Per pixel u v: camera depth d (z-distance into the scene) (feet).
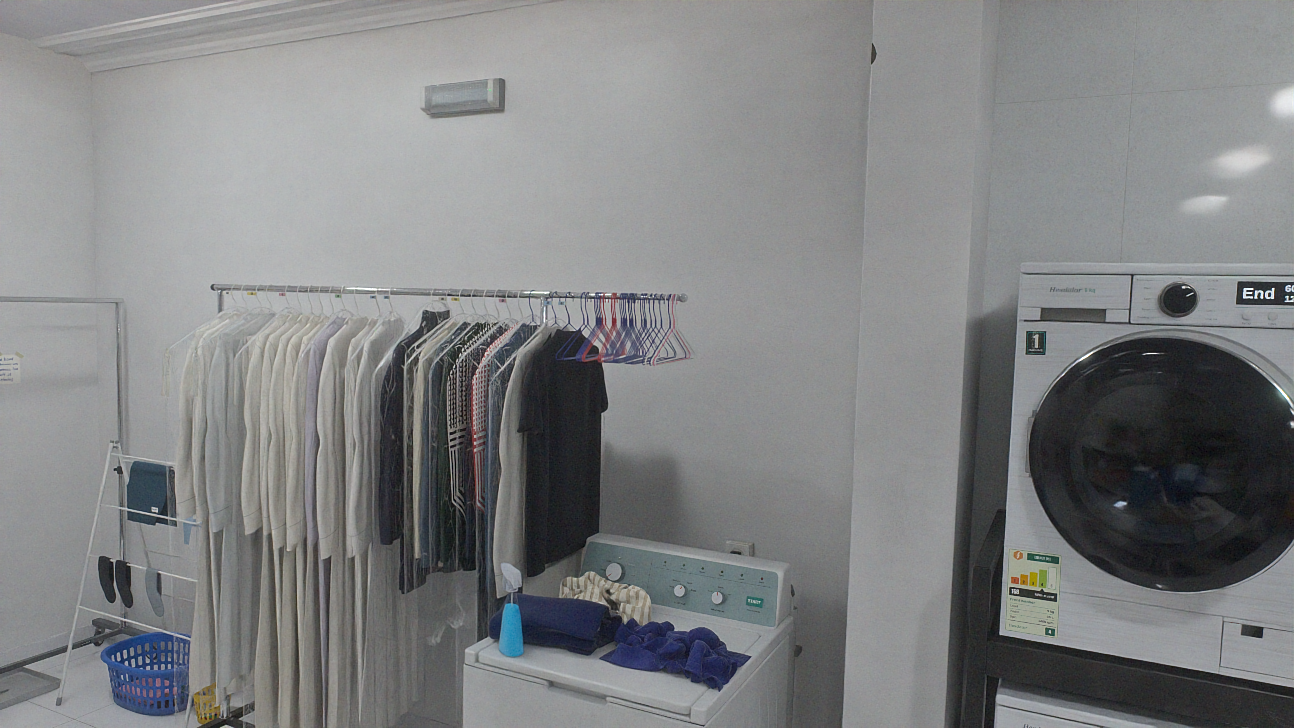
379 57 11.726
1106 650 6.123
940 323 7.377
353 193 12.068
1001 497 8.503
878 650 7.767
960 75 7.198
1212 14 7.523
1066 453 5.896
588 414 9.367
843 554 9.263
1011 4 8.222
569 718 7.021
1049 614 6.274
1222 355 5.248
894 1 7.399
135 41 13.320
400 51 11.560
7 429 13.674
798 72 9.192
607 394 10.441
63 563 14.554
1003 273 8.383
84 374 14.686
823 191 9.143
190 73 13.420
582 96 10.368
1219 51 7.516
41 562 14.240
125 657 14.366
